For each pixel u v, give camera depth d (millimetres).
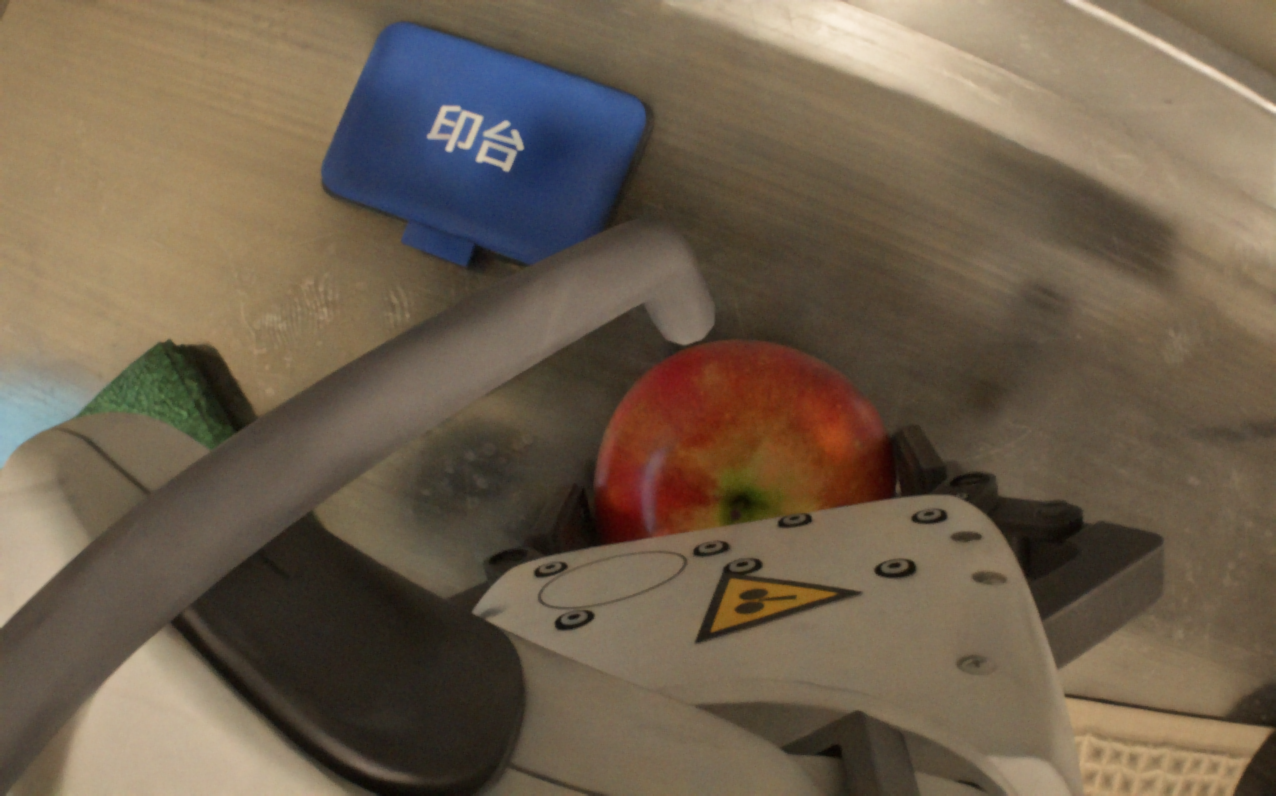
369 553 305
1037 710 112
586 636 152
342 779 54
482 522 305
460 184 292
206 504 51
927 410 303
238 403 307
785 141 305
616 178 291
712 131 306
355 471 58
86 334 308
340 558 74
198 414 286
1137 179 303
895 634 132
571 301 68
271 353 307
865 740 72
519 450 305
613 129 291
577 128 292
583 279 70
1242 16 238
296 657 62
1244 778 293
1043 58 284
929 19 293
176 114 309
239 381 307
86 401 308
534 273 68
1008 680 118
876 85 305
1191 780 296
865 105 305
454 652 70
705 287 95
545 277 68
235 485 52
